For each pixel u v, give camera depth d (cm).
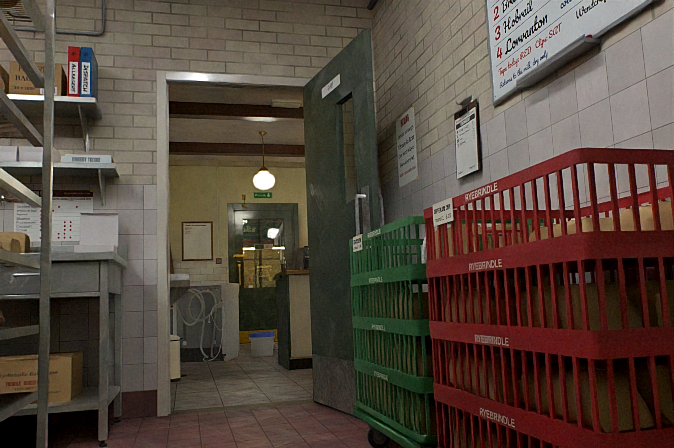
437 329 171.2
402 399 200.0
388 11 380.3
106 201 353.6
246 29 389.0
